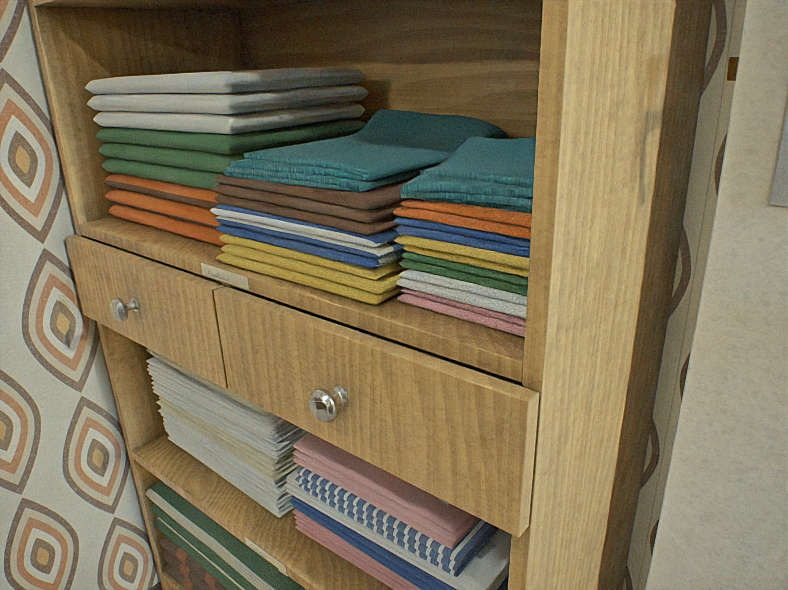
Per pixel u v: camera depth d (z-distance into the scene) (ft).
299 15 3.139
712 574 2.093
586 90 1.292
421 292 1.809
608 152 1.473
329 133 2.647
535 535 1.674
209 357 2.376
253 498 3.051
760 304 1.730
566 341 1.523
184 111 2.398
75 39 2.764
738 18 1.927
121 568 3.707
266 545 2.768
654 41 1.573
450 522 2.096
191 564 3.501
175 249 2.488
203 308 2.287
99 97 2.769
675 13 1.666
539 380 1.463
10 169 2.754
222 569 3.213
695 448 1.991
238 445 2.986
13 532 3.120
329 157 1.989
